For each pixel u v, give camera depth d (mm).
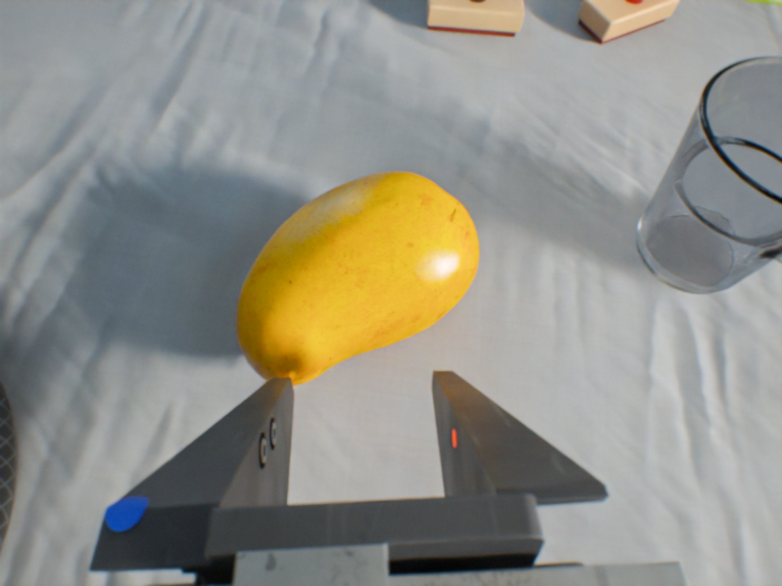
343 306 223
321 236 228
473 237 243
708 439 259
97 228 291
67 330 264
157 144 320
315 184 314
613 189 327
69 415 245
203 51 359
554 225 311
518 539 92
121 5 374
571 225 312
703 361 278
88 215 295
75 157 312
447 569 100
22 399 247
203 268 284
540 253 302
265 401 164
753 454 257
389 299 227
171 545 95
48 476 233
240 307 231
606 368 273
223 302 276
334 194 241
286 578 87
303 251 227
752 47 396
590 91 364
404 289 227
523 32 388
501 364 270
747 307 294
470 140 337
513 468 110
